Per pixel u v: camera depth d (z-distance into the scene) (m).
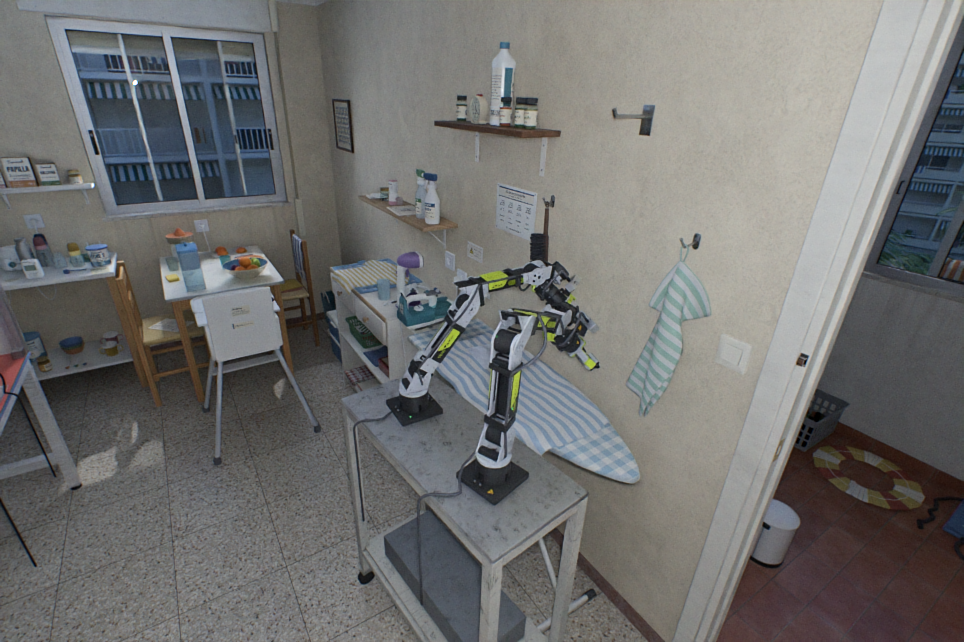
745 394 1.269
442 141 2.297
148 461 2.587
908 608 1.947
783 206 1.093
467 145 2.124
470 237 2.270
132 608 1.859
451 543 1.791
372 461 2.635
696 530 1.505
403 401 1.505
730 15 1.101
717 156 1.196
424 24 2.209
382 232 3.201
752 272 1.184
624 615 1.884
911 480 2.602
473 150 2.093
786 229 1.098
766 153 1.099
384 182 2.993
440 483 1.265
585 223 1.624
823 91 0.983
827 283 1.048
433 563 1.712
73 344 3.124
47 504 2.304
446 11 2.041
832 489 2.539
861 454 2.783
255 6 3.154
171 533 2.175
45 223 2.997
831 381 2.959
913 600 1.979
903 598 1.986
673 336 1.336
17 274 2.791
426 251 2.700
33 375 2.132
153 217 3.277
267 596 1.918
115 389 3.188
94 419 2.897
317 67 3.491
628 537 1.781
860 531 2.293
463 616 1.542
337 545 2.142
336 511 2.315
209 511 2.293
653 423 1.559
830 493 2.513
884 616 1.914
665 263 1.391
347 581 1.986
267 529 2.209
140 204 3.302
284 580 1.982
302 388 3.259
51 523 2.206
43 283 2.718
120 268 2.887
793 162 1.057
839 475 2.621
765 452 1.252
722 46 1.130
